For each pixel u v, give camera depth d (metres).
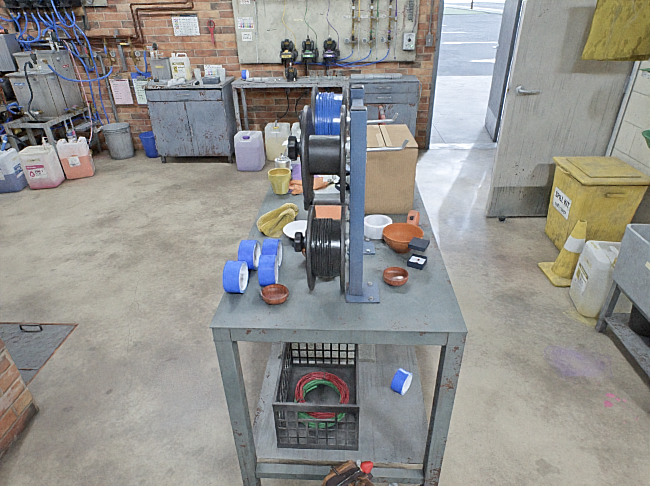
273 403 1.463
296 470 1.510
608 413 1.902
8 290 2.810
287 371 1.788
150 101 4.570
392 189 1.685
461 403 1.964
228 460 1.745
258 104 5.036
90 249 3.253
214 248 3.228
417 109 4.972
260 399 1.773
